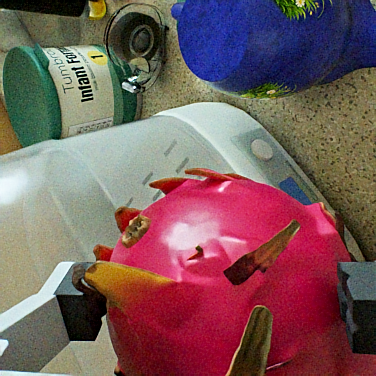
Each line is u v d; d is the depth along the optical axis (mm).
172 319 104
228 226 116
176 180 157
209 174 135
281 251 107
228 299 103
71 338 115
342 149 316
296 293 105
